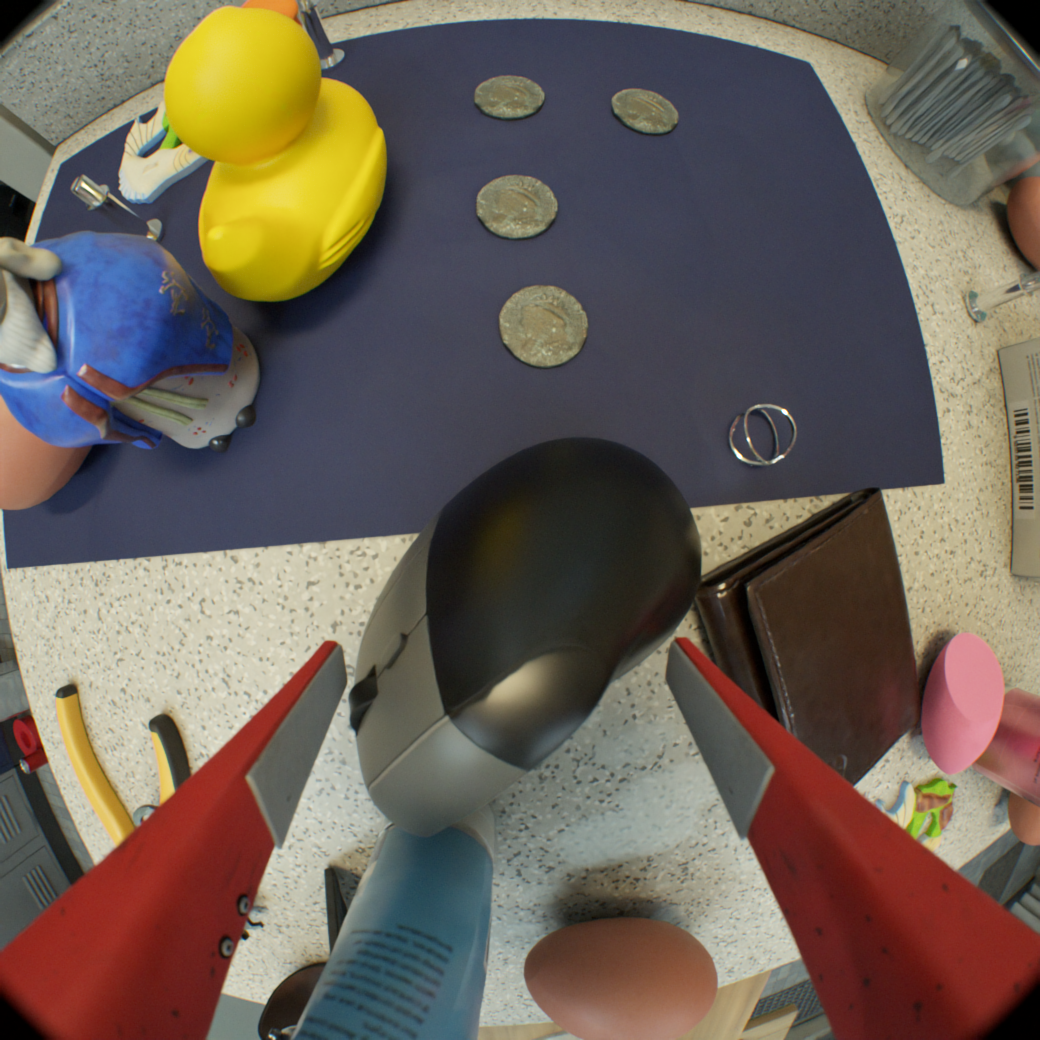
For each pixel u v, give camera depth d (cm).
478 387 14.5
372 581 14.6
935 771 15.3
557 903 15.1
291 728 7.1
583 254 14.4
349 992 5.5
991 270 14.8
